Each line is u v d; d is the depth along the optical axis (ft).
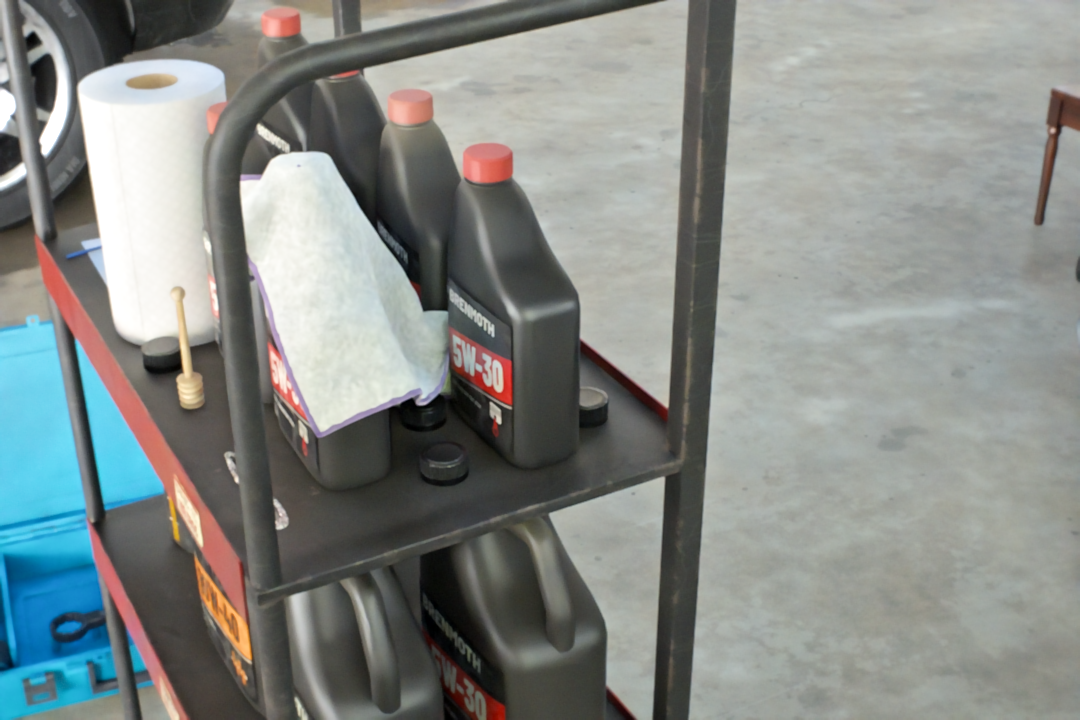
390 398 3.499
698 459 3.827
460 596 4.189
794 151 13.619
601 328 10.514
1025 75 15.635
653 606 7.740
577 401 3.730
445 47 2.961
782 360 10.094
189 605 5.148
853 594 7.823
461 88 15.235
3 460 7.776
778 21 17.422
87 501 5.551
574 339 3.629
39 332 7.718
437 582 4.309
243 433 3.120
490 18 2.982
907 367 10.004
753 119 14.390
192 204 4.151
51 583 7.827
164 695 4.829
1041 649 7.417
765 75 15.608
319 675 3.886
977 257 11.568
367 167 4.295
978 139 13.908
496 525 3.581
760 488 8.714
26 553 7.805
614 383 4.150
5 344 7.668
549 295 3.570
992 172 13.163
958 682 7.204
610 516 8.466
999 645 7.448
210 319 4.338
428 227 3.917
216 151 2.824
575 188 12.828
